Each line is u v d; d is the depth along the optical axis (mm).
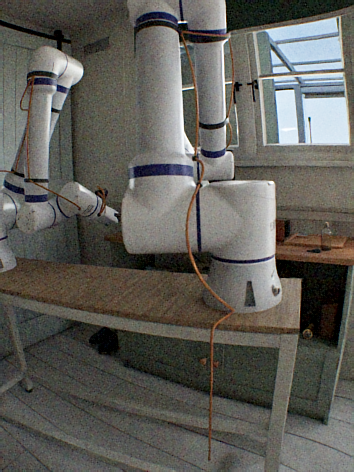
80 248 2309
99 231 2171
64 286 955
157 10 745
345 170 1299
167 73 753
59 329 2117
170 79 757
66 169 2123
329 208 1346
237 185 709
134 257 1751
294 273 1456
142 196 743
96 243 2207
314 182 1391
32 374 1398
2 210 1132
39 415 1281
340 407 1218
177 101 771
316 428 1124
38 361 1750
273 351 1207
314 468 960
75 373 1650
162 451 1089
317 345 1120
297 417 1202
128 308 791
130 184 774
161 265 1932
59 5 1633
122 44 1832
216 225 723
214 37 814
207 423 1081
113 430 1212
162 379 1603
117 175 2018
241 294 731
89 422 1257
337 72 1305
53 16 1757
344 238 1232
